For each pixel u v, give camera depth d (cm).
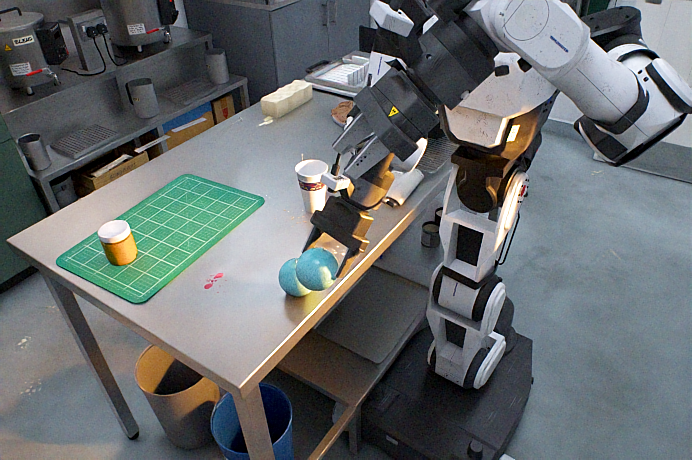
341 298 195.1
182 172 152.5
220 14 322.8
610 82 61.2
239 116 181.4
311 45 340.4
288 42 320.9
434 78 58.0
